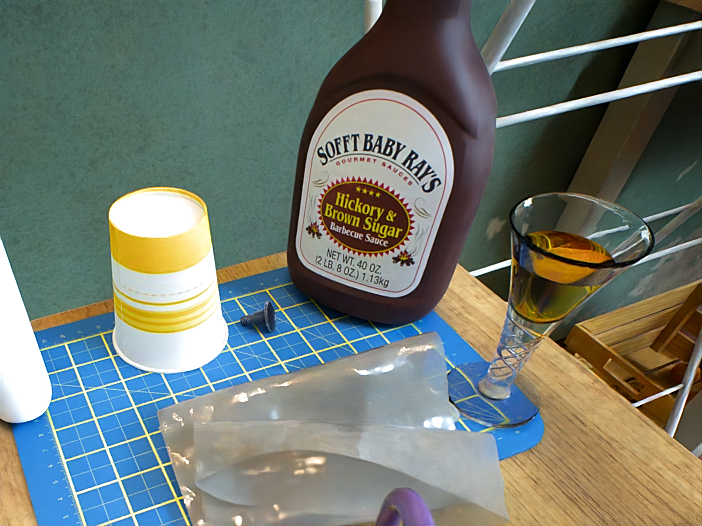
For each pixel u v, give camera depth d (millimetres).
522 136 942
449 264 355
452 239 339
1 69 585
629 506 312
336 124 322
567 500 314
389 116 305
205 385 368
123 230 324
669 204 1265
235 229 845
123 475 325
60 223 729
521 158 977
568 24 821
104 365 381
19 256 739
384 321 390
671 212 805
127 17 596
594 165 990
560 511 310
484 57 384
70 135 658
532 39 815
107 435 344
